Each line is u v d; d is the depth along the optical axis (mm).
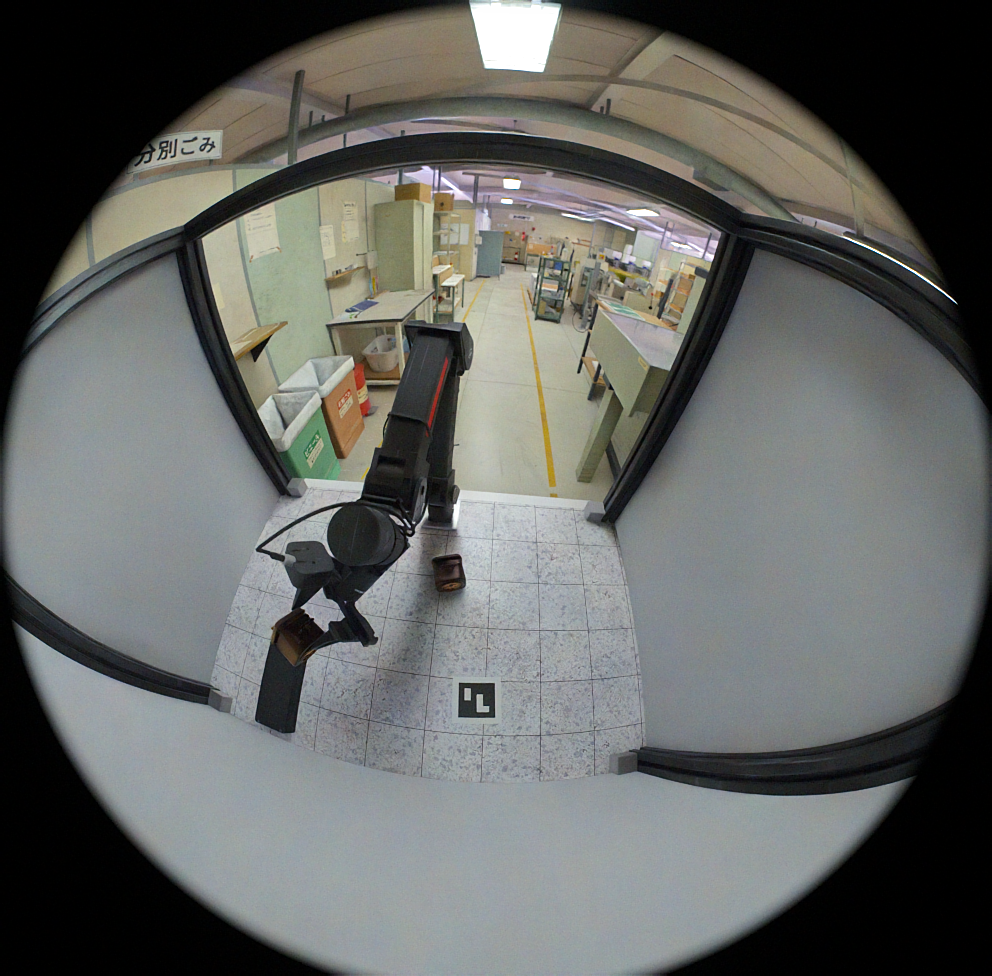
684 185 157
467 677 456
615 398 1418
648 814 164
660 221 5192
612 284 2823
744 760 157
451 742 379
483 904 57
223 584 437
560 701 438
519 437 2197
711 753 225
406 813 190
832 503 158
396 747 361
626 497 618
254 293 1008
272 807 109
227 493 455
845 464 141
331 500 665
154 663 208
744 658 243
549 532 666
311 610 491
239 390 421
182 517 329
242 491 504
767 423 248
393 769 334
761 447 261
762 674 206
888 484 90
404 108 673
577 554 635
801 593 184
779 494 232
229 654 389
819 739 94
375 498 314
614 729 402
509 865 107
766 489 253
